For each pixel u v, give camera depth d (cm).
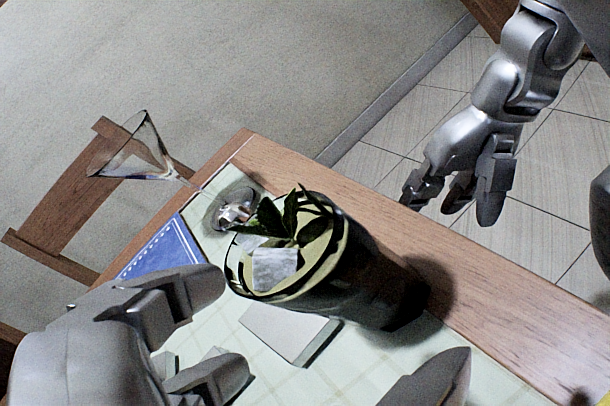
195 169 163.0
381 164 165.9
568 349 21.2
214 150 162.9
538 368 21.7
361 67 172.0
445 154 36.6
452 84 168.7
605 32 11.3
